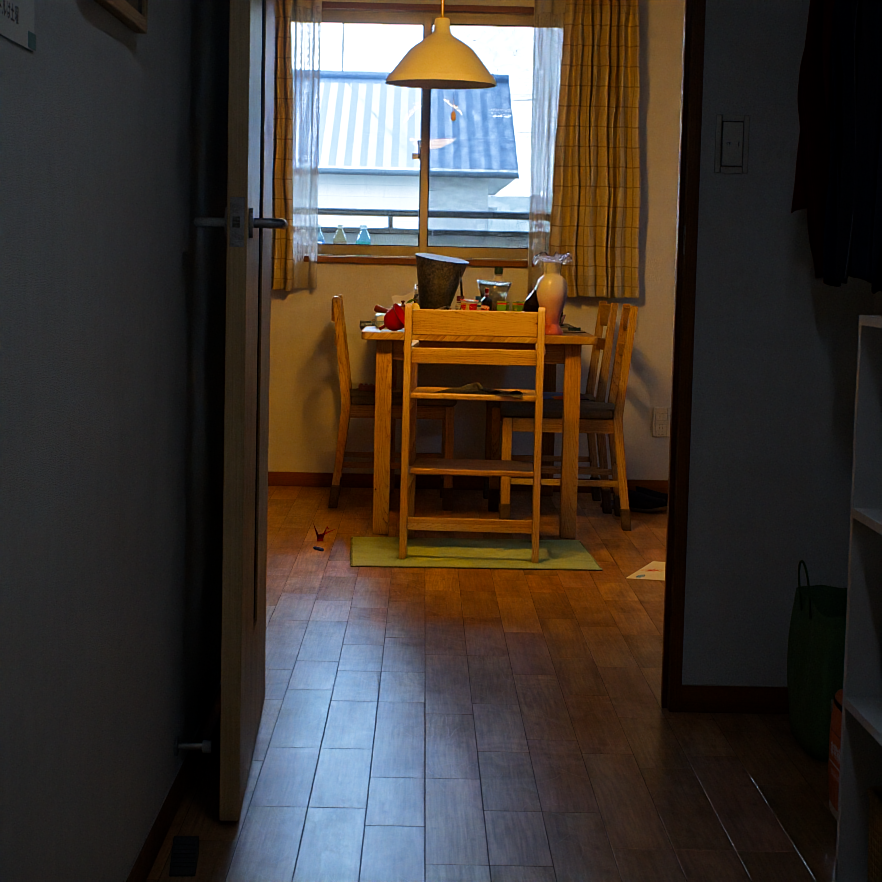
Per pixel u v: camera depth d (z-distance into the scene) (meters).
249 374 3.375
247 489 3.382
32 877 2.157
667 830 3.363
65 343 2.284
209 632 3.946
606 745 3.946
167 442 3.225
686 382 4.187
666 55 8.120
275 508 7.522
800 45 4.132
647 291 8.210
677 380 4.225
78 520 2.398
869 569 3.005
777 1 4.123
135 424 2.859
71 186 2.300
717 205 4.161
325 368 8.224
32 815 2.150
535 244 8.160
